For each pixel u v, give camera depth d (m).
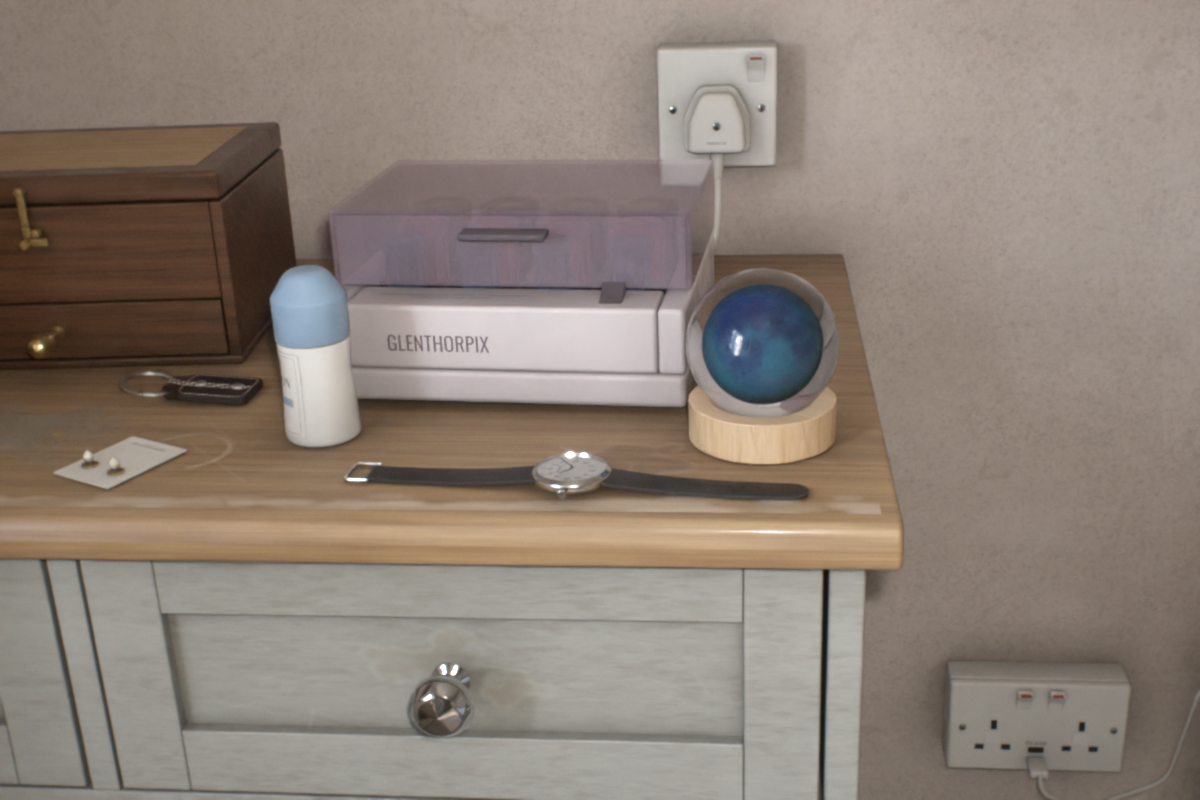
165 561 0.725
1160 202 1.060
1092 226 1.072
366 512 0.691
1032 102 1.042
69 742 0.773
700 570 0.697
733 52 1.014
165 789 0.783
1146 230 1.069
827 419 0.731
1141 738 1.232
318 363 0.749
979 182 1.068
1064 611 1.193
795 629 0.703
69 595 0.739
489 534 0.680
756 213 1.093
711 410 0.736
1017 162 1.060
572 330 0.781
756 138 1.035
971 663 1.214
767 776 0.737
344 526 0.687
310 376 0.751
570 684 0.738
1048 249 1.081
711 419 0.727
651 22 1.048
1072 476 1.148
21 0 1.088
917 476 1.161
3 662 0.758
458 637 0.734
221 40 1.084
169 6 1.078
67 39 1.095
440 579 0.713
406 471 0.727
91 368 0.902
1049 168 1.059
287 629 0.742
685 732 0.742
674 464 0.729
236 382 0.850
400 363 0.806
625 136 1.081
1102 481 1.147
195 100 1.103
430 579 0.713
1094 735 1.193
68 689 0.763
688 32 1.048
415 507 0.694
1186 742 1.229
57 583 0.737
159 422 0.811
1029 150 1.055
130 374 0.856
